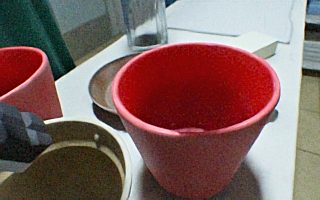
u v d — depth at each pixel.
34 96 0.162
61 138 0.141
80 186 0.163
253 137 0.117
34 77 0.160
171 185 0.156
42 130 0.082
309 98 1.694
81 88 0.317
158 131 0.105
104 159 0.139
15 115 0.074
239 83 0.170
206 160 0.116
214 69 0.183
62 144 0.142
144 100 0.182
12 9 0.285
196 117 0.217
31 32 0.308
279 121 0.230
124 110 0.119
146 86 0.181
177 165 0.124
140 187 0.185
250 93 0.159
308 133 1.426
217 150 0.109
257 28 0.419
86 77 0.340
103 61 0.379
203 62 0.184
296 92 0.264
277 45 0.365
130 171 0.101
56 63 0.348
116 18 3.055
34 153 0.074
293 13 0.476
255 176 0.183
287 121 0.228
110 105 0.271
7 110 0.073
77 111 0.275
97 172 0.153
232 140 0.106
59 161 0.147
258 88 0.148
